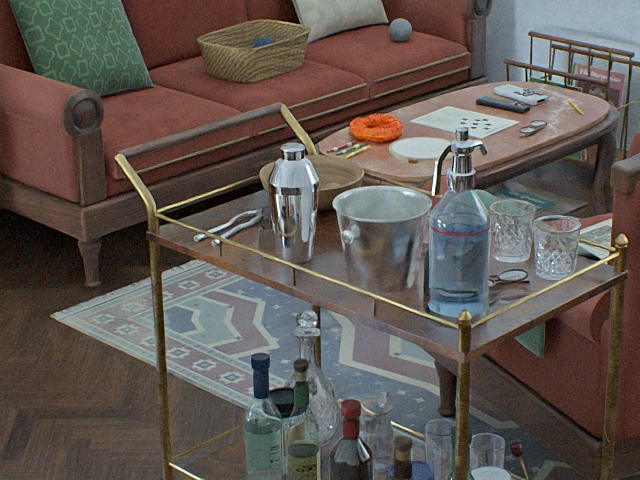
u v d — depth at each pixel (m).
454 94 4.689
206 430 3.718
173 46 5.140
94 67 4.675
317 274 2.517
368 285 2.531
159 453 3.618
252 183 4.822
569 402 3.135
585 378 3.065
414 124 4.418
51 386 3.941
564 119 4.445
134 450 3.633
